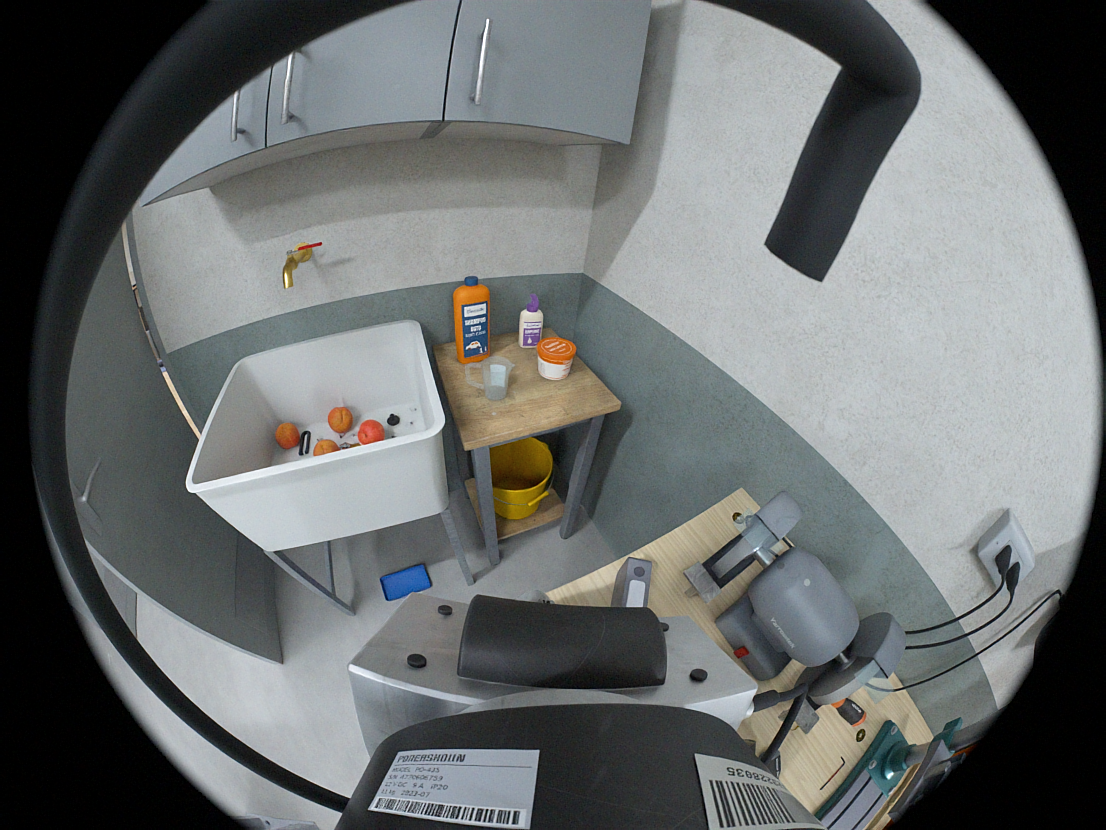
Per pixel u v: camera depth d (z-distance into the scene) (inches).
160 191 5.68
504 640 3.09
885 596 13.28
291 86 8.10
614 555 51.78
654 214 28.59
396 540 47.94
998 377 6.34
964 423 8.89
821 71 9.11
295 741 15.63
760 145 16.56
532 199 33.11
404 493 24.92
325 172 20.63
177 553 14.87
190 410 23.49
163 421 17.97
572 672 2.91
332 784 12.37
